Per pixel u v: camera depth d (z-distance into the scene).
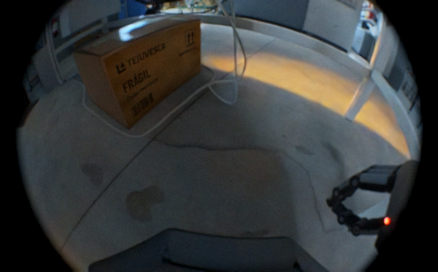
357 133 0.677
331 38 2.092
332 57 0.596
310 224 0.390
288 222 0.402
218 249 0.190
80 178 0.434
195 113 0.697
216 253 0.179
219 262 0.155
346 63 0.569
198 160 0.543
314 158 0.564
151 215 0.401
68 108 0.698
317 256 0.308
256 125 0.668
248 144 0.600
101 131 0.597
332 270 0.252
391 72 1.544
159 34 0.528
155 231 0.369
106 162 0.500
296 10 1.955
